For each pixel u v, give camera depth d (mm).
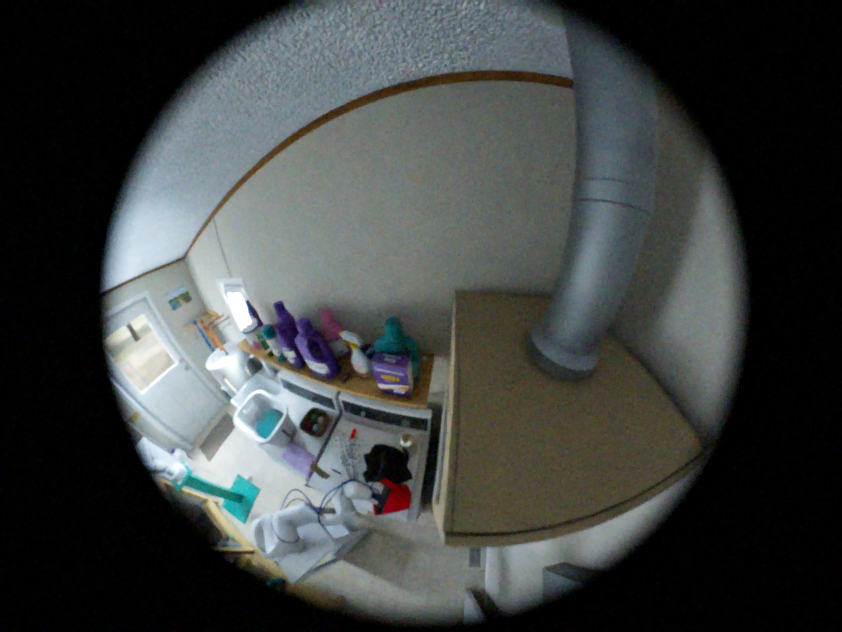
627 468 80
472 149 391
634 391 170
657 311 207
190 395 923
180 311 927
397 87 305
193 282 1095
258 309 922
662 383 162
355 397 1014
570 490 93
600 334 200
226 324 1249
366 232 566
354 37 117
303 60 130
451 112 341
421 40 152
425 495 1029
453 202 479
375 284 662
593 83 68
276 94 188
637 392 166
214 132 170
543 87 236
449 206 487
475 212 482
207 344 1177
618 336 331
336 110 349
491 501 108
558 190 392
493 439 176
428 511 893
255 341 729
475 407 223
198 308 1179
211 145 201
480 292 607
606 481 82
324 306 769
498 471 137
